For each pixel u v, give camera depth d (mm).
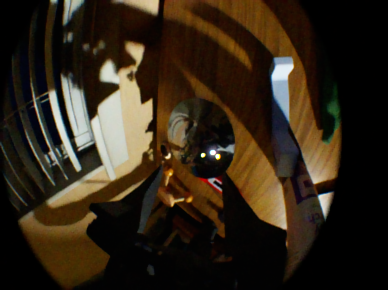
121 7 107
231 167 186
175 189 355
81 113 201
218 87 160
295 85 63
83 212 186
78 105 187
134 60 201
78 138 210
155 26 198
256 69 105
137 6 136
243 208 56
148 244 59
